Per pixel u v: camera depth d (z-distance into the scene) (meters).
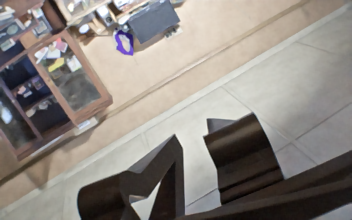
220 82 4.696
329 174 0.087
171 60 4.488
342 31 4.249
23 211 4.404
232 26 4.514
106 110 4.513
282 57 4.481
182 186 0.175
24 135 4.345
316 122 2.997
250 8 4.486
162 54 4.439
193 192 3.061
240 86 4.374
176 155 0.183
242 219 0.075
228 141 0.115
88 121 4.243
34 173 4.567
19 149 4.127
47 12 3.734
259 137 0.112
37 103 4.055
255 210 0.074
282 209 0.074
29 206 4.443
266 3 4.509
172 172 0.175
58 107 4.332
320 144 2.747
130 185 0.131
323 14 4.731
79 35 4.131
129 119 4.618
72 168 4.648
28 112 4.077
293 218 0.075
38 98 4.240
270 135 3.203
